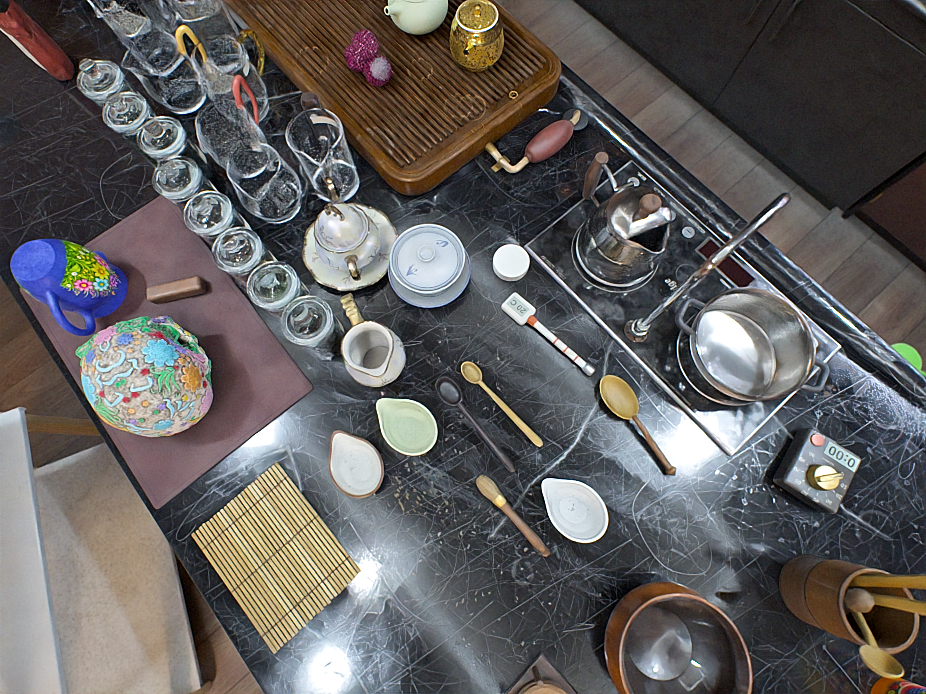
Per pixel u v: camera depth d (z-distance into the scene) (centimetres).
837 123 145.8
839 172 154.8
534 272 77.4
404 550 66.4
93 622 131.3
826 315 74.7
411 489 68.5
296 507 68.1
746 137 179.8
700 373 66.1
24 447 102.8
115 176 83.5
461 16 75.3
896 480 67.9
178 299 76.7
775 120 160.2
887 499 67.2
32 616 93.8
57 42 91.8
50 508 139.6
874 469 68.3
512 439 70.2
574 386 72.2
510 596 64.6
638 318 73.9
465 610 64.2
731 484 68.1
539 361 73.4
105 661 128.7
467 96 80.4
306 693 61.9
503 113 79.3
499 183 82.0
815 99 146.3
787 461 66.8
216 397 72.2
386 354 73.3
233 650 137.9
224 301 76.4
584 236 72.1
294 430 71.1
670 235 77.7
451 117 79.8
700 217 79.6
